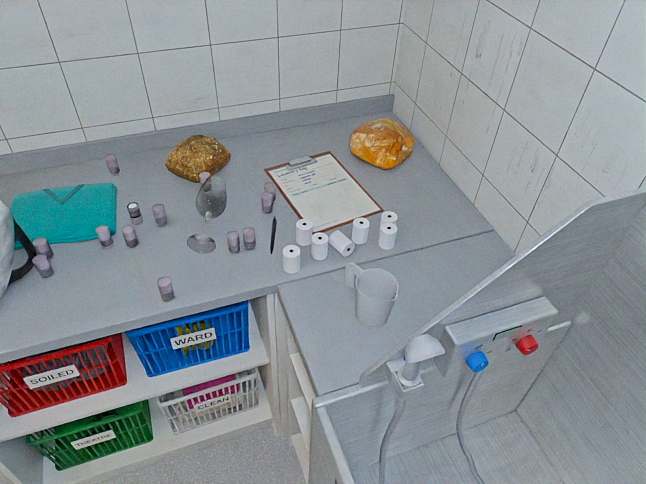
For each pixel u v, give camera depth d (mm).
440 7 1395
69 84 1375
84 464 1669
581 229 876
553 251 894
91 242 1283
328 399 981
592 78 977
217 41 1436
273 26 1463
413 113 1668
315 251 1250
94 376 1444
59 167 1496
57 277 1197
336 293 1195
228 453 1811
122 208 1378
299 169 1526
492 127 1297
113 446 1710
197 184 1464
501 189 1319
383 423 1144
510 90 1203
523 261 881
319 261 1266
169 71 1446
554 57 1054
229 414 1790
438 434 1333
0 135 1403
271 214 1384
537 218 1213
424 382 1068
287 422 1775
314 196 1439
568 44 1013
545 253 889
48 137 1454
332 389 1018
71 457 1679
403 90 1697
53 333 1087
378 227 1363
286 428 1805
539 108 1127
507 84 1208
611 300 1016
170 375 1491
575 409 1191
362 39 1591
